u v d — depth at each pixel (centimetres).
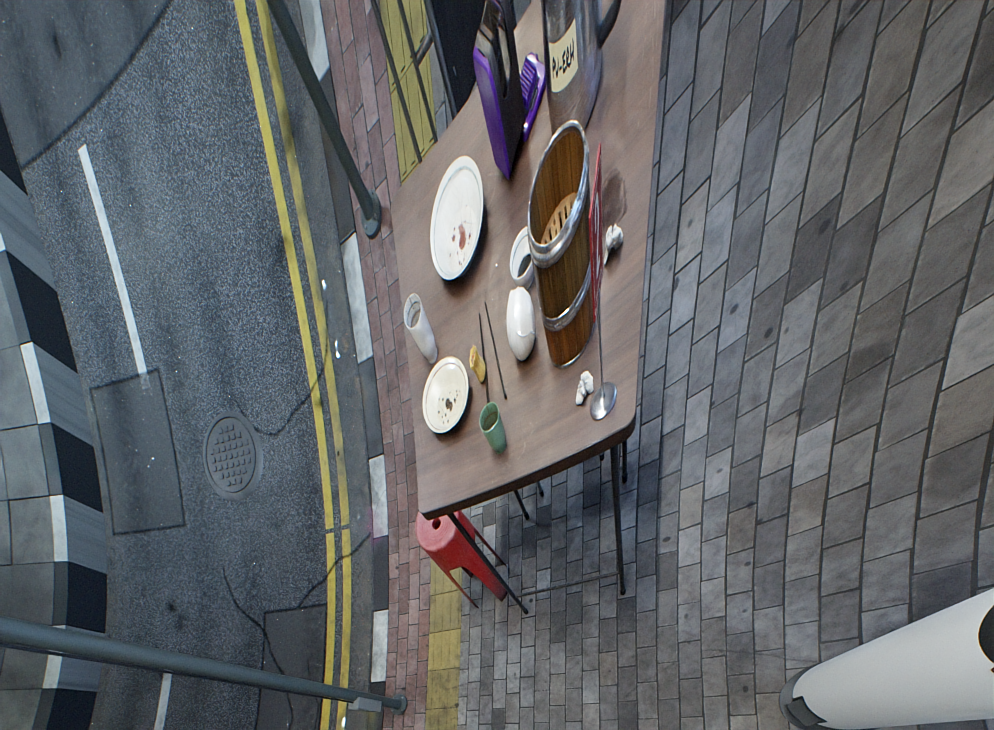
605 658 142.0
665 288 149.7
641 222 72.1
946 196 120.8
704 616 127.7
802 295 130.3
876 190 127.2
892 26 132.0
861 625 110.2
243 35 253.8
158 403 297.9
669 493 139.2
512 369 82.2
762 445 128.1
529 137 83.3
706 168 148.3
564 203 68.9
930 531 108.5
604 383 72.3
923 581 107.0
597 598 147.0
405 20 174.2
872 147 129.3
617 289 73.0
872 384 119.1
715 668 123.9
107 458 318.8
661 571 136.5
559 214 69.4
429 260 93.6
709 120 149.6
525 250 81.2
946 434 111.2
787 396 127.3
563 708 147.8
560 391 76.5
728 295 139.7
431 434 91.8
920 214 122.3
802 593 116.5
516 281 80.6
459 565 138.4
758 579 122.0
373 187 218.9
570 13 72.4
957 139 122.1
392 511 208.5
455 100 113.6
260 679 126.7
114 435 316.0
